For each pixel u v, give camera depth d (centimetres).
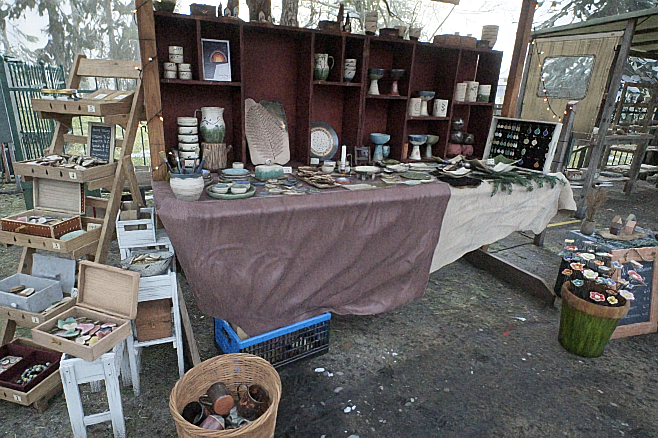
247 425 122.7
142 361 189.5
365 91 235.6
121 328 141.9
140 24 167.4
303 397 172.7
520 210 239.4
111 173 178.1
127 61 190.9
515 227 239.7
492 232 234.0
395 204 195.3
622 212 480.9
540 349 213.5
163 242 166.1
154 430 152.9
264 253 172.0
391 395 176.3
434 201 205.5
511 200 231.9
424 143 280.0
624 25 417.4
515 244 361.0
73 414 136.4
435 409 169.8
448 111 270.2
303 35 220.4
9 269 268.2
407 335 219.5
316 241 181.6
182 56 190.2
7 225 166.2
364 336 217.0
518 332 227.8
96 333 140.5
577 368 200.0
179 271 215.0
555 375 194.2
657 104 560.7
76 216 173.6
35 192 179.5
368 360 198.1
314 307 194.2
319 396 173.7
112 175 178.2
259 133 226.9
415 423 162.2
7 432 148.9
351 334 218.2
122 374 171.3
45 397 158.1
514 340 220.2
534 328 232.5
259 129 227.1
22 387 151.9
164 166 189.5
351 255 192.9
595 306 195.2
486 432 159.6
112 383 137.8
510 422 165.1
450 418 165.5
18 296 158.8
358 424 160.3
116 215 180.7
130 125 182.3
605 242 238.3
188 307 235.9
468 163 250.2
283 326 187.7
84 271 154.0
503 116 281.5
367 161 258.1
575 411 172.6
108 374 136.2
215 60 199.0
